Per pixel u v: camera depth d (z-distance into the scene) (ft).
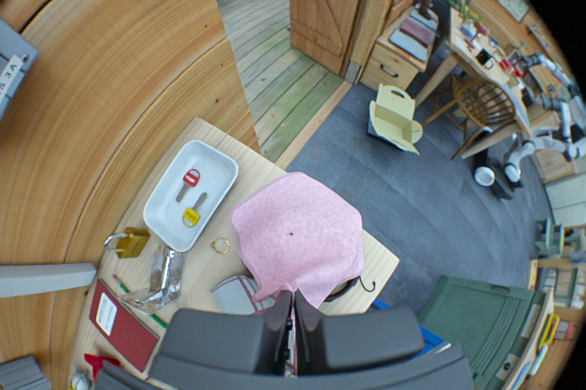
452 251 3.177
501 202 3.030
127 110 0.539
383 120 3.749
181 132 0.873
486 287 1.685
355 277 0.644
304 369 0.174
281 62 4.251
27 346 0.330
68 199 0.498
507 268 2.694
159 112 0.674
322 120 3.900
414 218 3.414
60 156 0.388
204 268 0.756
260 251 0.615
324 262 0.506
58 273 0.501
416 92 3.781
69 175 0.459
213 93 0.861
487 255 2.951
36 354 0.395
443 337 2.014
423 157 3.551
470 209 3.219
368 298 0.673
